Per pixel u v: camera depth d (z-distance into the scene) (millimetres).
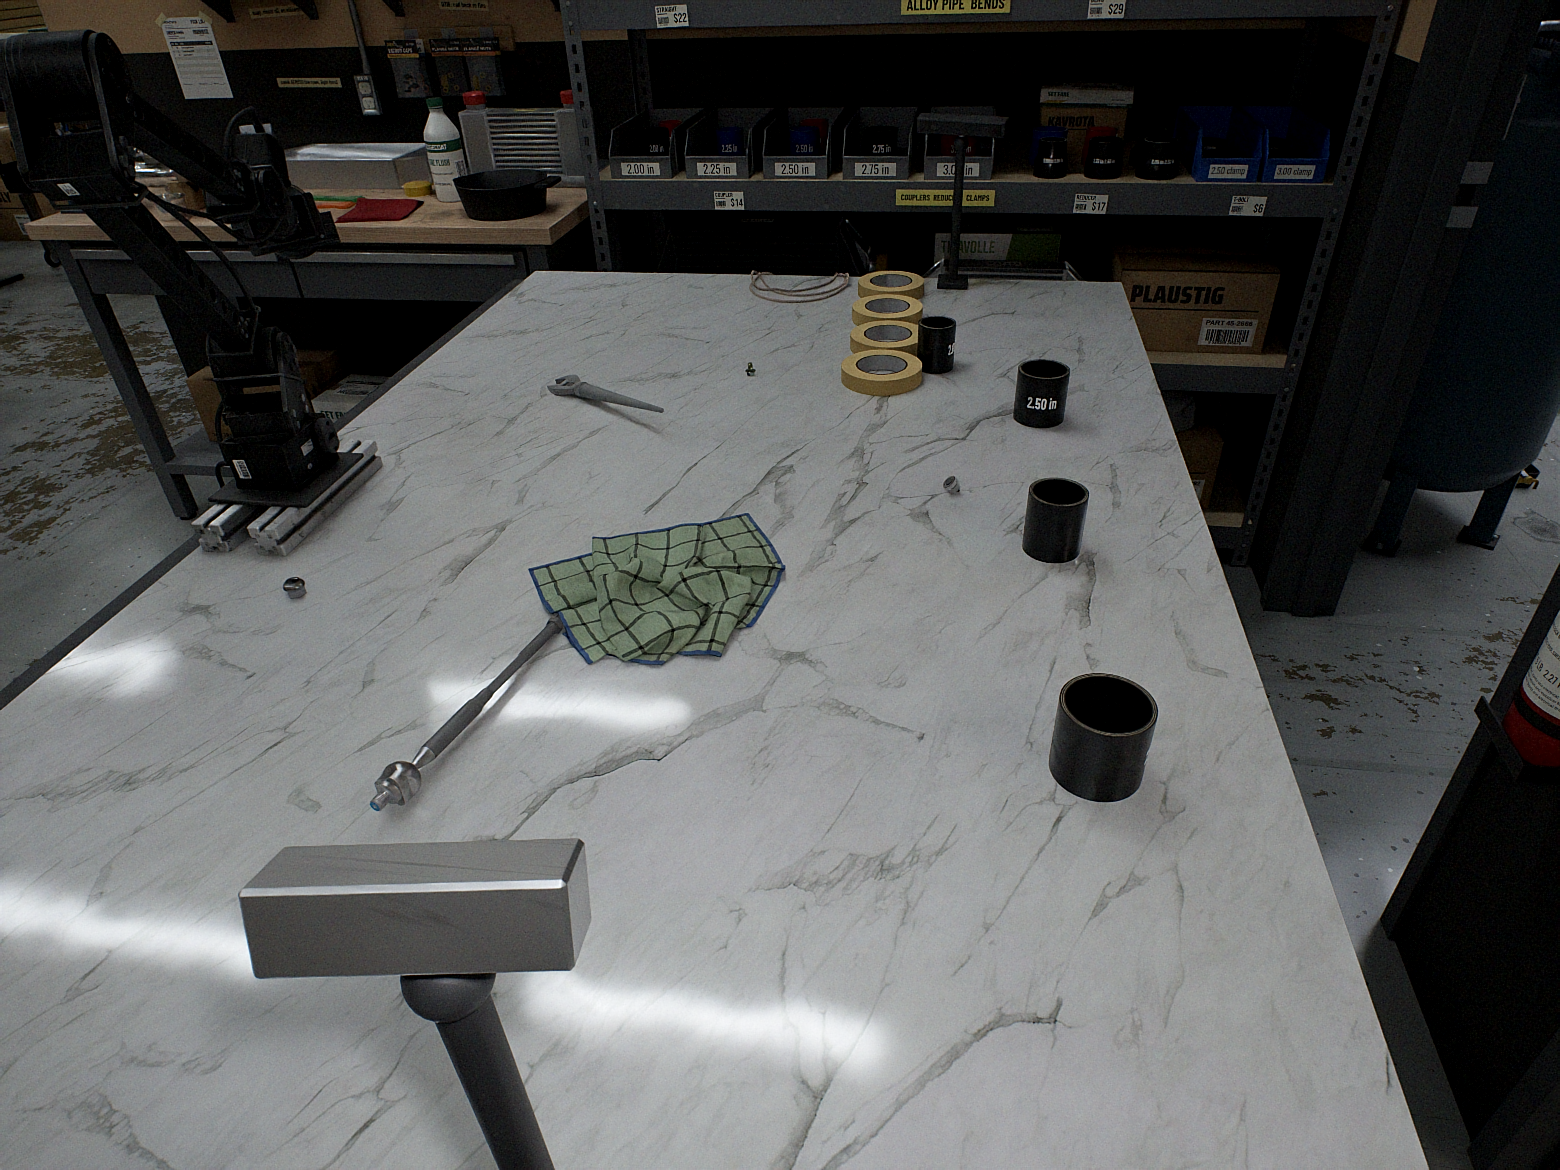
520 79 2666
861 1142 602
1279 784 832
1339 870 1775
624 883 771
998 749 879
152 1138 617
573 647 1023
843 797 838
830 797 838
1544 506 2788
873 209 2230
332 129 2833
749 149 2242
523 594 1106
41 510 3070
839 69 2518
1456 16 1681
